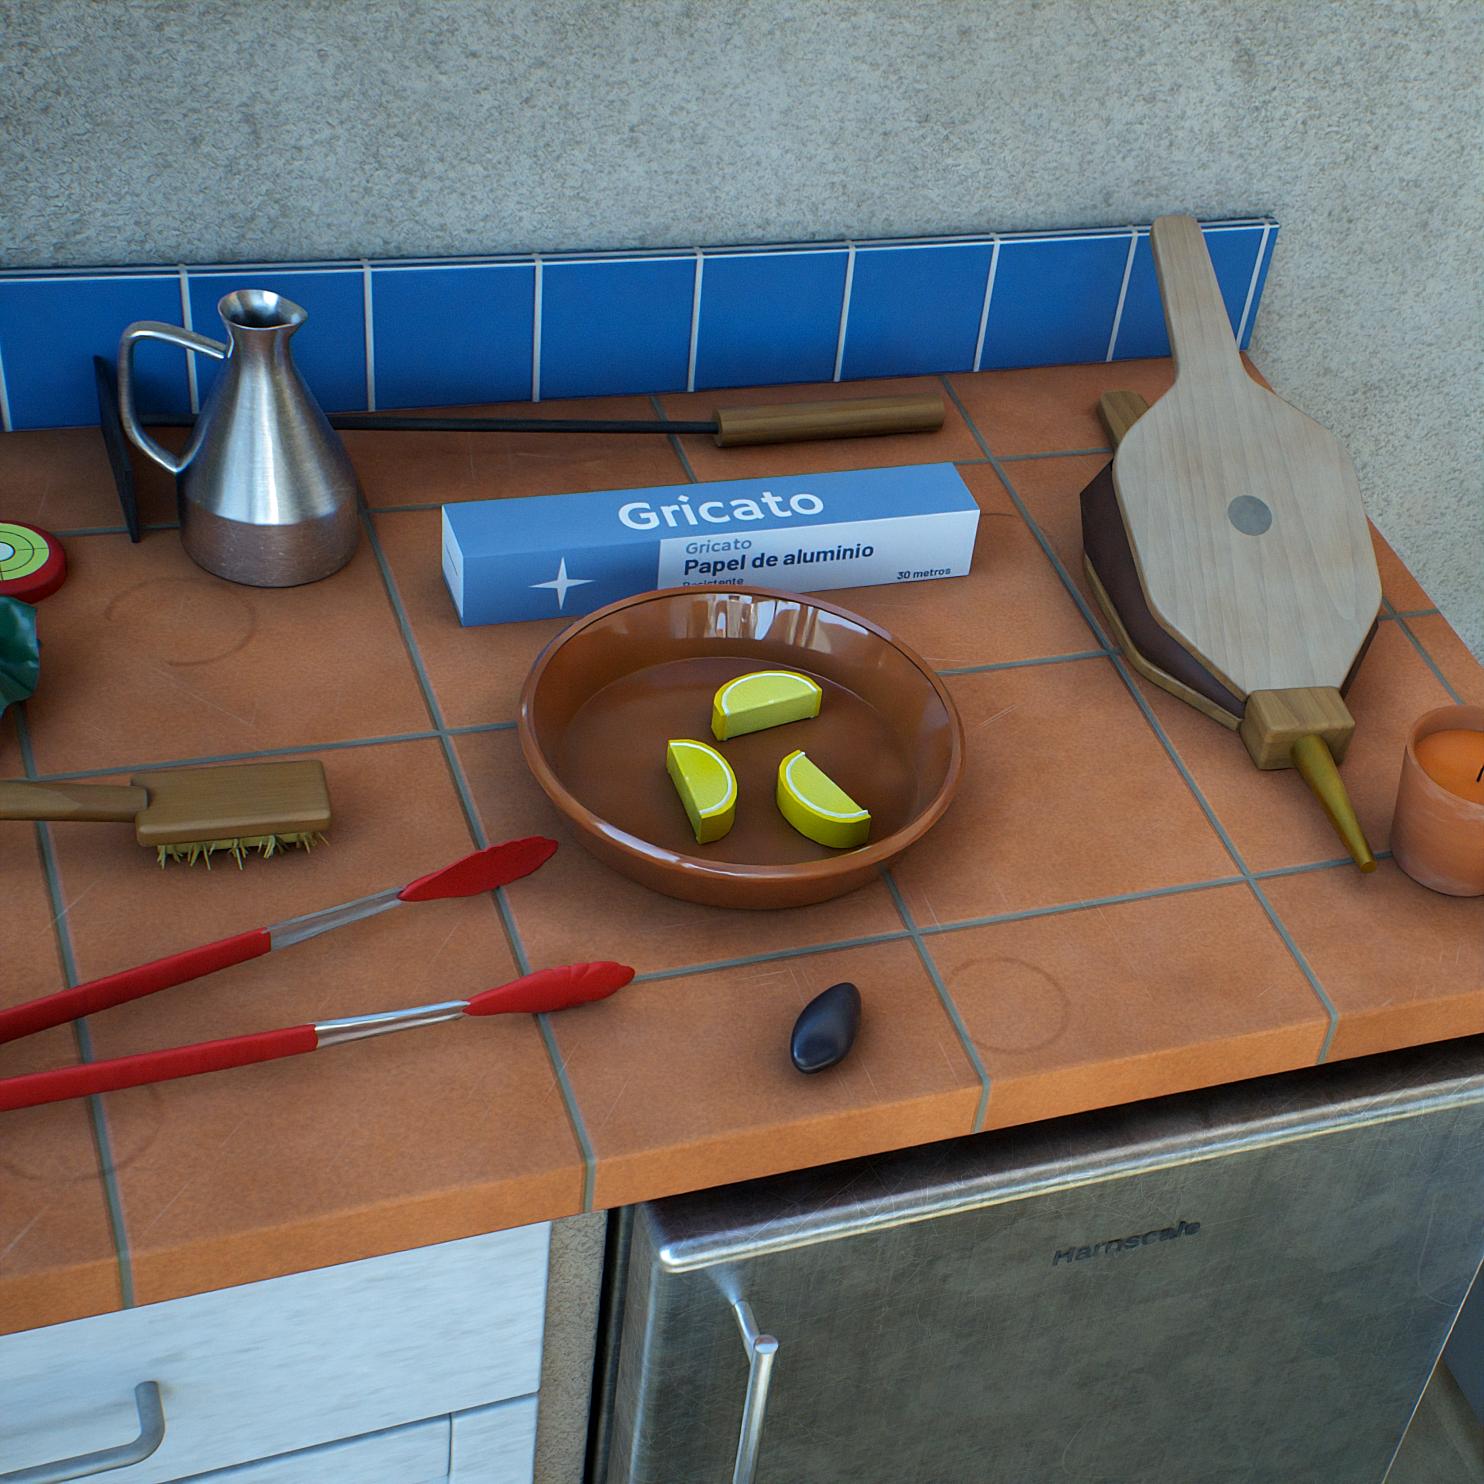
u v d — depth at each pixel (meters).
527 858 1.312
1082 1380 1.464
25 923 1.240
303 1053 1.211
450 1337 1.277
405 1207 1.163
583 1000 1.256
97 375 1.483
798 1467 1.408
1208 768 1.479
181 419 1.473
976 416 1.702
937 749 1.405
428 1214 1.173
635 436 1.617
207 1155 1.160
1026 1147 1.323
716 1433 1.353
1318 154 1.744
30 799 1.243
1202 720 1.510
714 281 1.611
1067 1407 1.478
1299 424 1.576
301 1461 1.300
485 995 1.226
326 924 1.257
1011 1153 1.318
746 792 1.383
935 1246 1.311
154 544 1.459
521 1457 1.373
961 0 1.561
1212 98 1.679
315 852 1.306
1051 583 1.583
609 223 1.572
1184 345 1.577
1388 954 1.390
